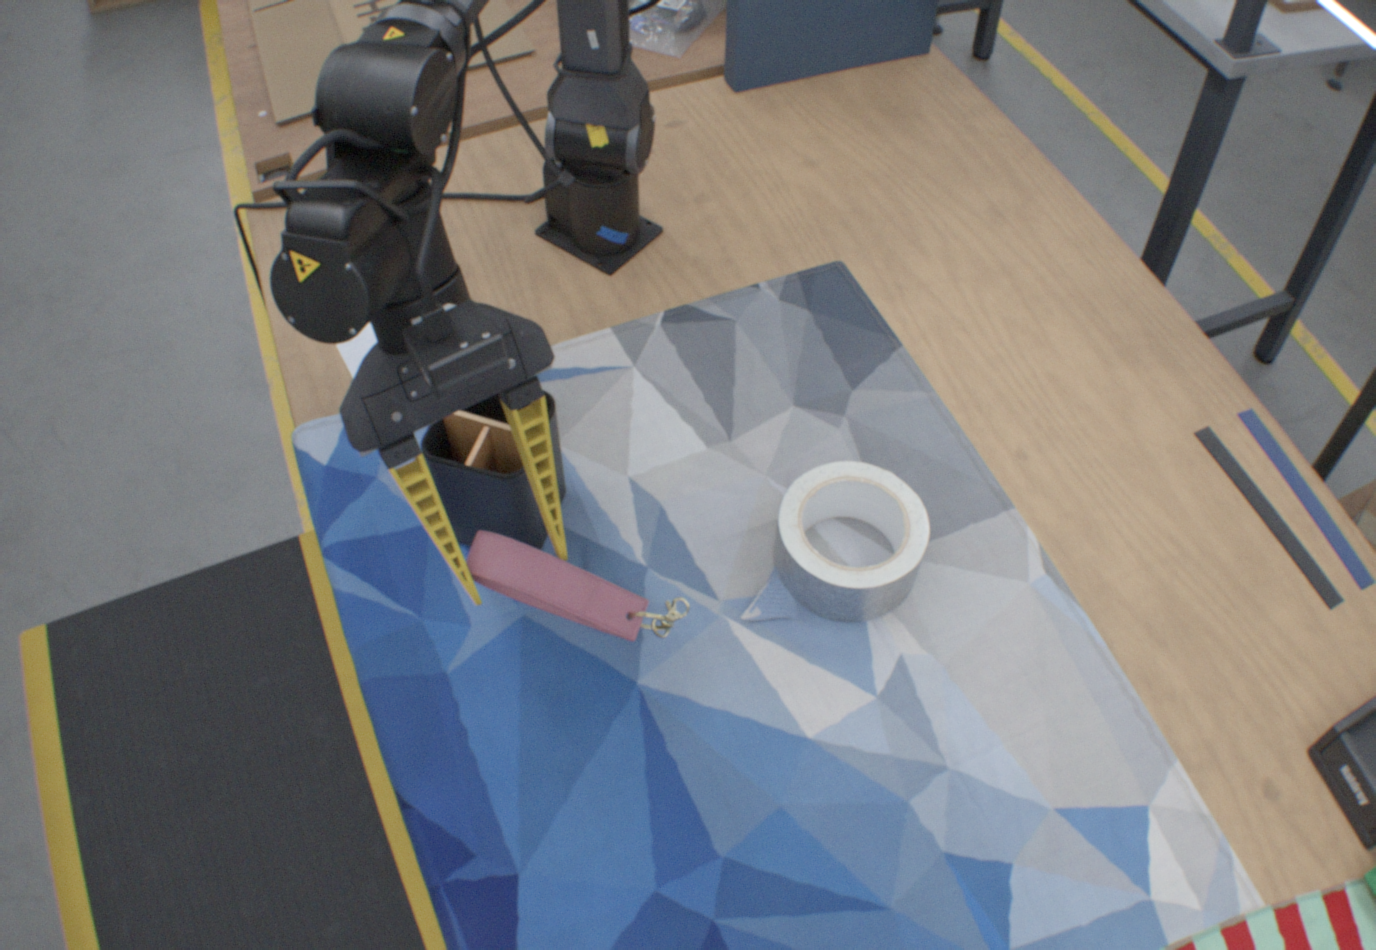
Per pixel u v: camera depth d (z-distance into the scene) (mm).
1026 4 2920
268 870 1524
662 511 888
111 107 2621
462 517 830
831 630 829
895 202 1106
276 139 1163
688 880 719
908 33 1230
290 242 532
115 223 2346
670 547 869
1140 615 839
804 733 782
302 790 1600
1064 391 968
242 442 1985
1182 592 851
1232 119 2654
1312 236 1893
